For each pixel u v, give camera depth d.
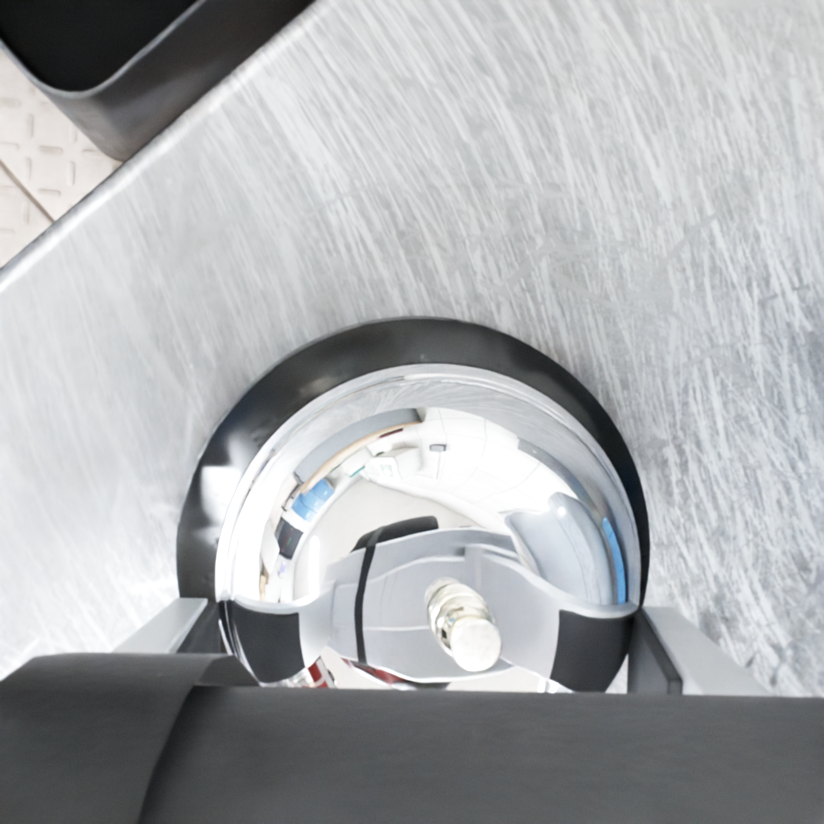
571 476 0.179
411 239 0.212
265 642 0.177
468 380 0.190
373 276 0.212
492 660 0.160
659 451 0.222
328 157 0.209
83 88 1.058
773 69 0.218
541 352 0.211
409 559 0.171
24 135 1.059
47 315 0.205
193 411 0.210
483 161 0.213
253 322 0.210
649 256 0.218
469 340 0.207
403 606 0.171
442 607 0.168
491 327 0.216
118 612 0.211
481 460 0.174
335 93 0.208
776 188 0.220
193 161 0.206
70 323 0.206
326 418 0.185
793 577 0.228
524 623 0.174
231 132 0.206
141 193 0.205
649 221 0.218
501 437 0.177
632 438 0.221
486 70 0.211
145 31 1.061
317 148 0.209
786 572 0.228
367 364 0.203
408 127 0.210
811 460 0.226
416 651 0.172
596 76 0.214
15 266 0.204
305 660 0.173
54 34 1.051
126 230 0.206
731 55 0.217
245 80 0.206
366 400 0.185
